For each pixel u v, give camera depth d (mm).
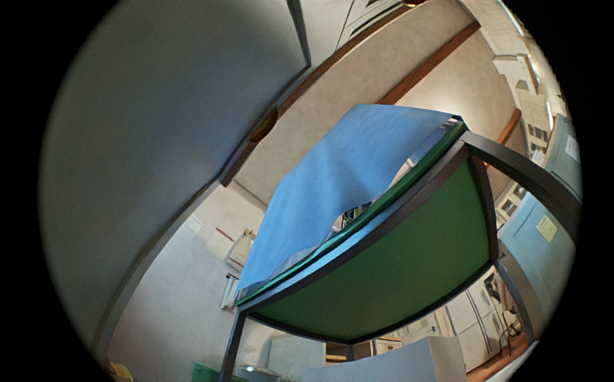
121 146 51
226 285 1246
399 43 1367
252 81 157
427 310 528
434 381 103
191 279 1047
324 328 603
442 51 1208
